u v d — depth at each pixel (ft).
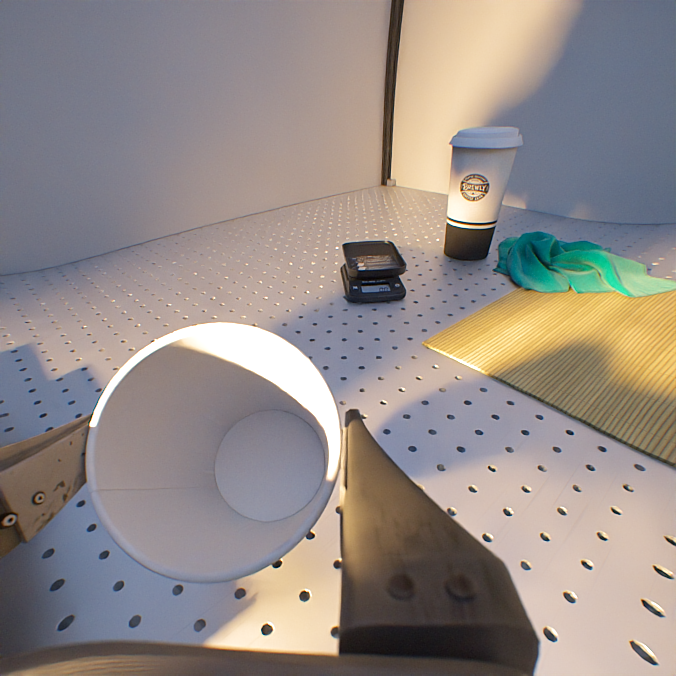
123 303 1.590
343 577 0.189
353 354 1.225
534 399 1.021
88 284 1.787
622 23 2.124
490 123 2.558
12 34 1.731
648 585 0.637
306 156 2.757
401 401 1.032
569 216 2.471
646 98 2.114
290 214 2.656
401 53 2.801
